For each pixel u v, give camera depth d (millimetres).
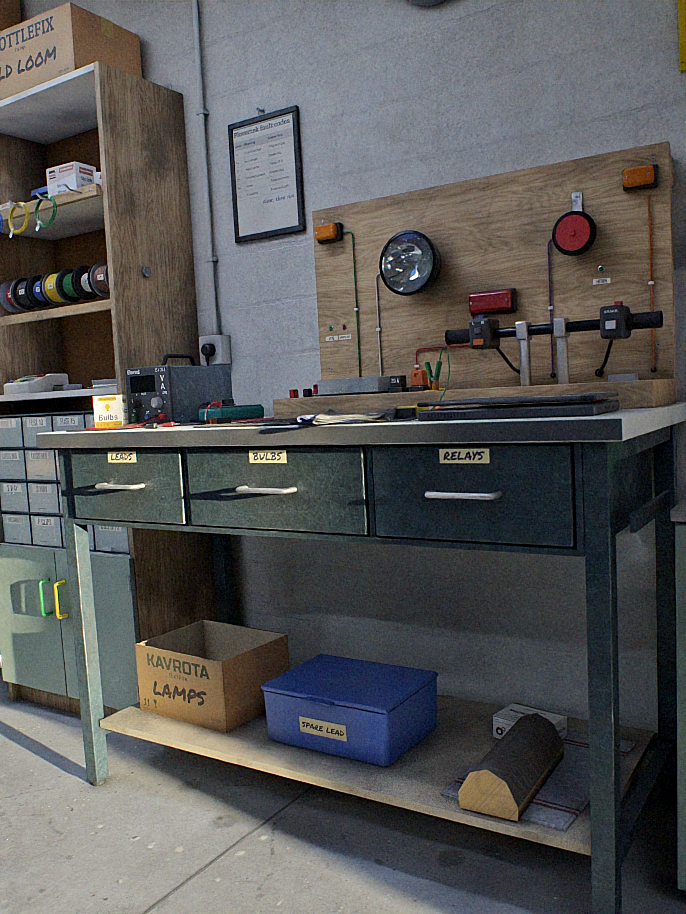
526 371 1685
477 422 1301
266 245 2255
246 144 2244
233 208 2287
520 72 1823
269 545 2360
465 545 1371
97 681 1975
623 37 1697
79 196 2154
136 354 2213
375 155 2043
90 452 1848
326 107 2105
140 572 2228
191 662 1904
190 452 1680
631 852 1584
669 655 1712
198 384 2067
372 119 2037
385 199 1930
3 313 2560
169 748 2185
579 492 1257
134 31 2439
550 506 1277
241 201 2274
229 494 1635
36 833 1775
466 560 2024
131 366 2198
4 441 2547
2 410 2559
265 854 1651
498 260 1795
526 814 1429
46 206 2229
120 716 1993
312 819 1780
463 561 2029
